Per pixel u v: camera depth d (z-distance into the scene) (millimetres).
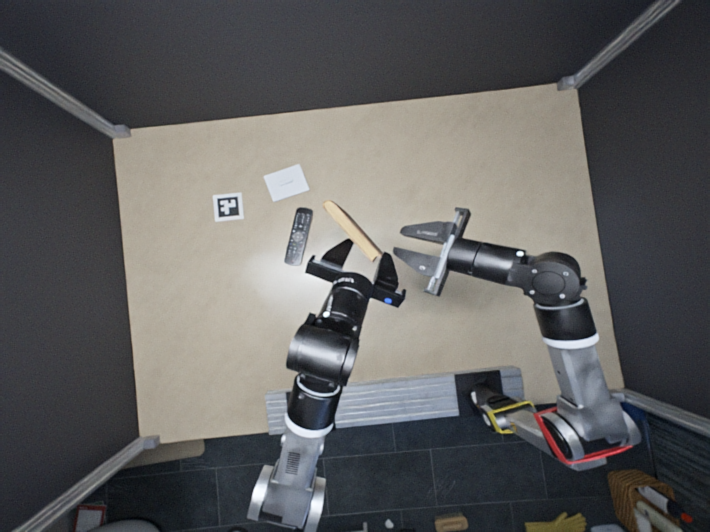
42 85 655
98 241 776
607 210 814
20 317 577
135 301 854
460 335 843
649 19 648
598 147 820
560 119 864
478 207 856
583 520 1532
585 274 846
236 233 859
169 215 863
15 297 573
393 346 843
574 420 380
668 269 687
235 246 858
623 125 749
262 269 855
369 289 390
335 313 335
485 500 1569
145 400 843
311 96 809
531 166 859
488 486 1571
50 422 611
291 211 860
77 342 685
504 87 860
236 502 1579
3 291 556
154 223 863
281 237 858
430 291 435
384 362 842
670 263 682
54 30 561
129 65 649
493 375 792
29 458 570
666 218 679
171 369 846
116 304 810
